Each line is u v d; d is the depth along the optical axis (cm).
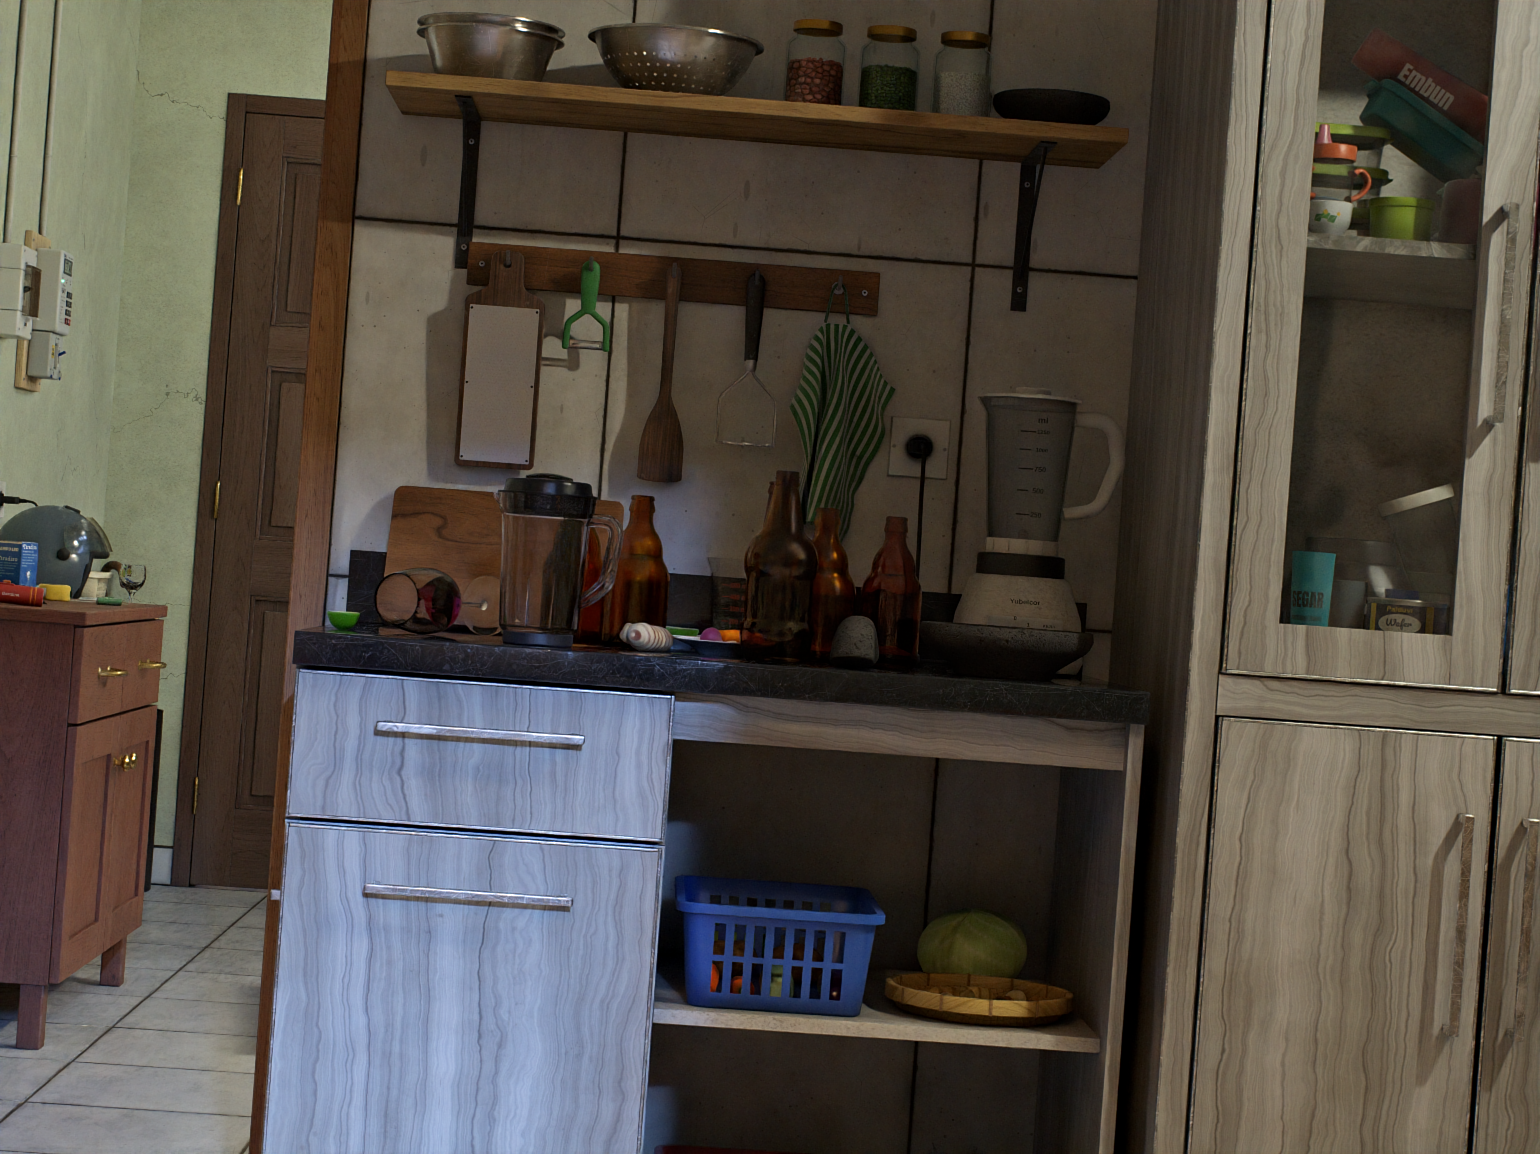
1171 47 406.5
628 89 393.3
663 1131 419.7
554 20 418.8
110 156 781.1
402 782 361.0
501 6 418.6
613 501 417.4
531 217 418.8
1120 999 363.9
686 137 419.5
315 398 417.0
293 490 810.7
